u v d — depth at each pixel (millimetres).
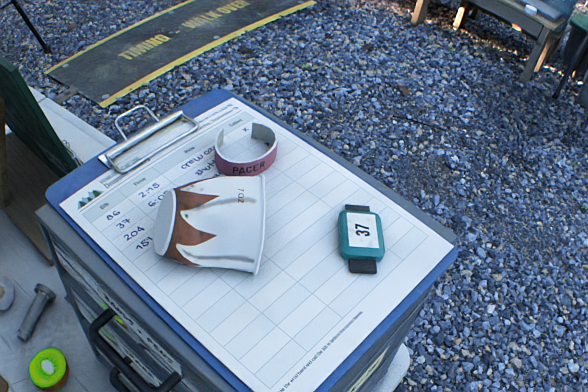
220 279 402
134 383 418
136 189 431
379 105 2195
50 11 2348
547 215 2042
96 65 2077
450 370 1610
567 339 1762
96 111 1924
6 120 751
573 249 1985
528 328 1741
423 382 1580
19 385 620
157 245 394
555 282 1876
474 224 1934
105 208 417
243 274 407
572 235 2016
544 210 2054
